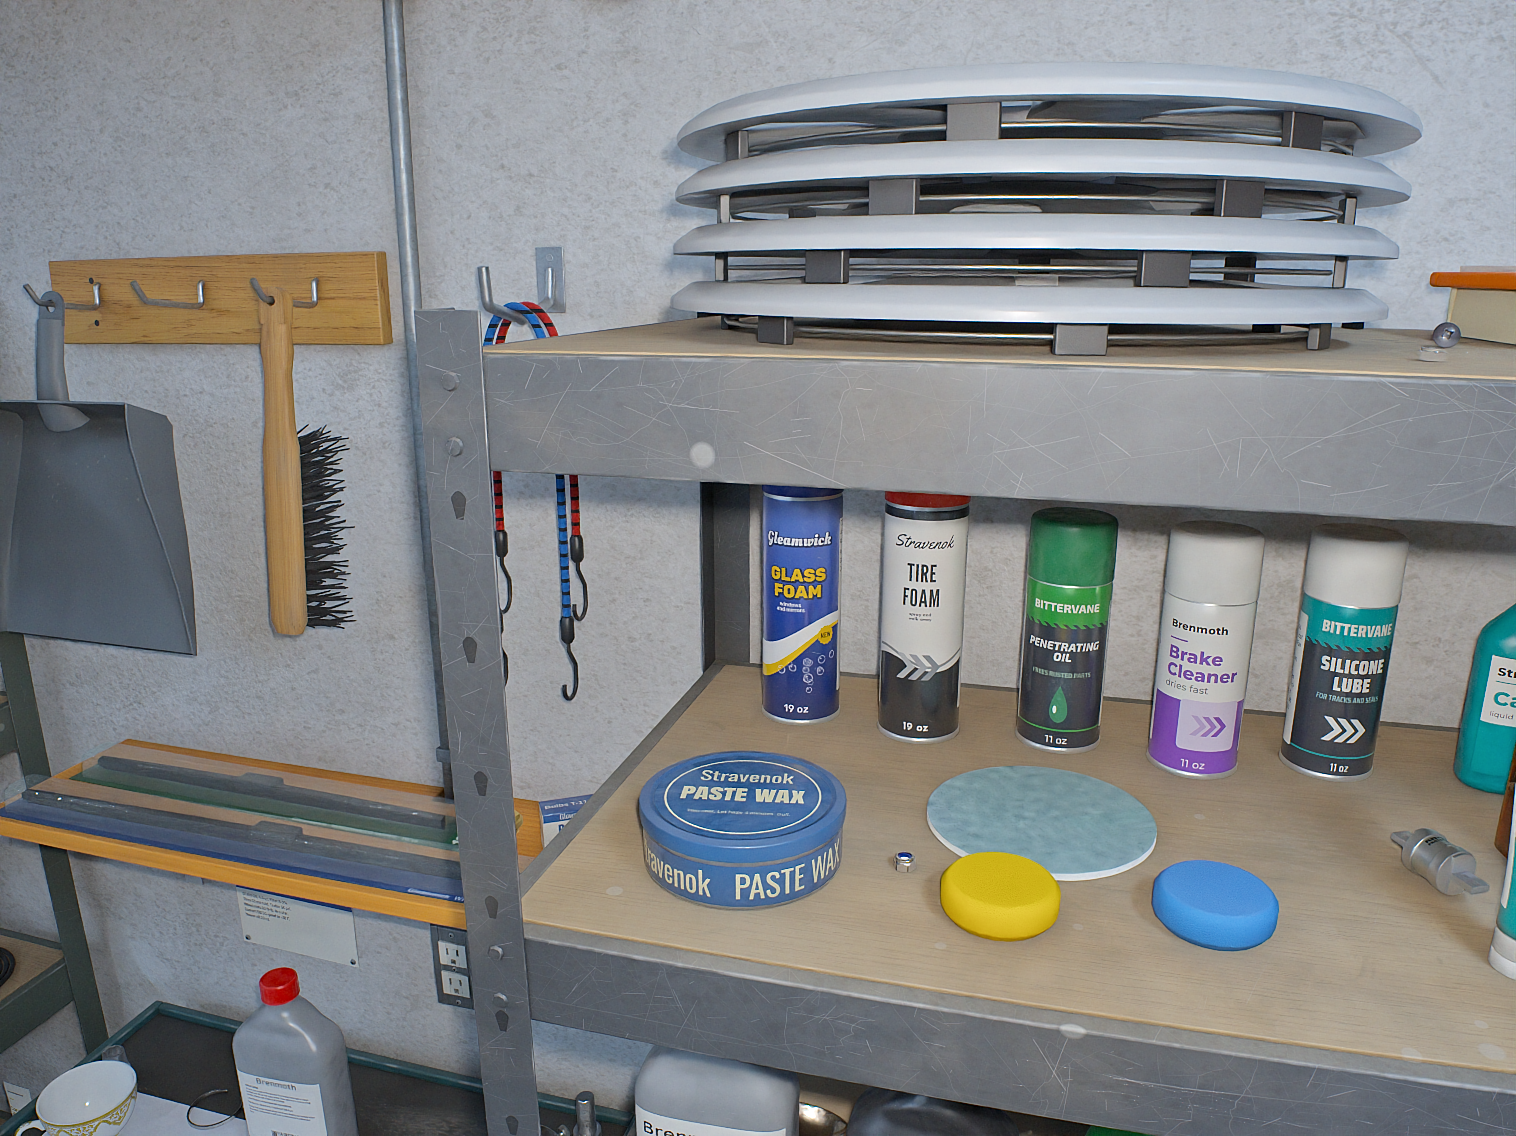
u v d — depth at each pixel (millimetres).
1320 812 725
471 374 513
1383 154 790
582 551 997
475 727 565
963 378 454
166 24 1033
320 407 1096
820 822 630
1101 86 432
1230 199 474
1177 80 432
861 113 520
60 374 1057
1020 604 954
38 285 1156
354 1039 1320
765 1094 698
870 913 616
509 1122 634
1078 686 806
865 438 472
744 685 959
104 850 1054
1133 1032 516
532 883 649
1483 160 772
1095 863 656
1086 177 540
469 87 967
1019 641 963
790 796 663
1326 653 754
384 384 1069
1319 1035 509
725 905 617
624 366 494
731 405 485
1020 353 498
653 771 793
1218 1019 522
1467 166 776
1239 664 756
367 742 1191
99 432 1120
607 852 682
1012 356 480
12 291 1168
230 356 1110
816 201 529
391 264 1033
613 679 1085
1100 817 711
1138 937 590
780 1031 566
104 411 1077
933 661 822
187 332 1095
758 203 704
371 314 1032
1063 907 620
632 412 498
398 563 1119
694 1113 705
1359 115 472
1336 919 603
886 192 494
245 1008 1361
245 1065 1061
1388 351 540
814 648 858
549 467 517
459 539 538
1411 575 860
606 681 1088
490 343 942
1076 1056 523
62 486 1141
